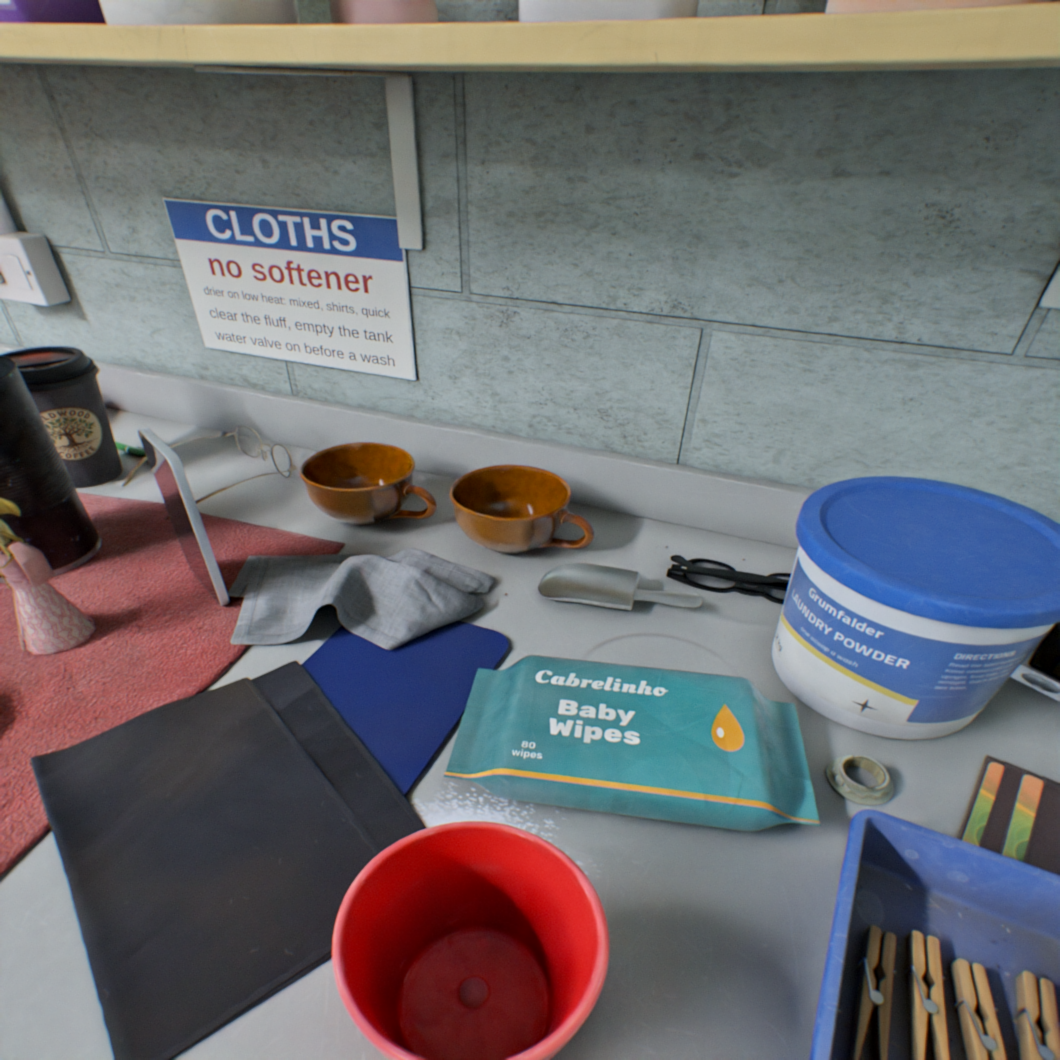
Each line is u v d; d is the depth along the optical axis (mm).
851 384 592
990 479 595
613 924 379
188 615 592
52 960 363
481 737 457
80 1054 329
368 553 676
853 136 493
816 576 460
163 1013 340
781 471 663
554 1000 337
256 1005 345
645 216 575
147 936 370
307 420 837
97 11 551
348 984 273
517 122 570
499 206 616
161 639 566
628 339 643
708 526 710
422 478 804
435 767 465
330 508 681
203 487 782
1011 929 377
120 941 367
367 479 760
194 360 874
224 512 738
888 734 484
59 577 635
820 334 578
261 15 425
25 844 414
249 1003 344
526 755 417
